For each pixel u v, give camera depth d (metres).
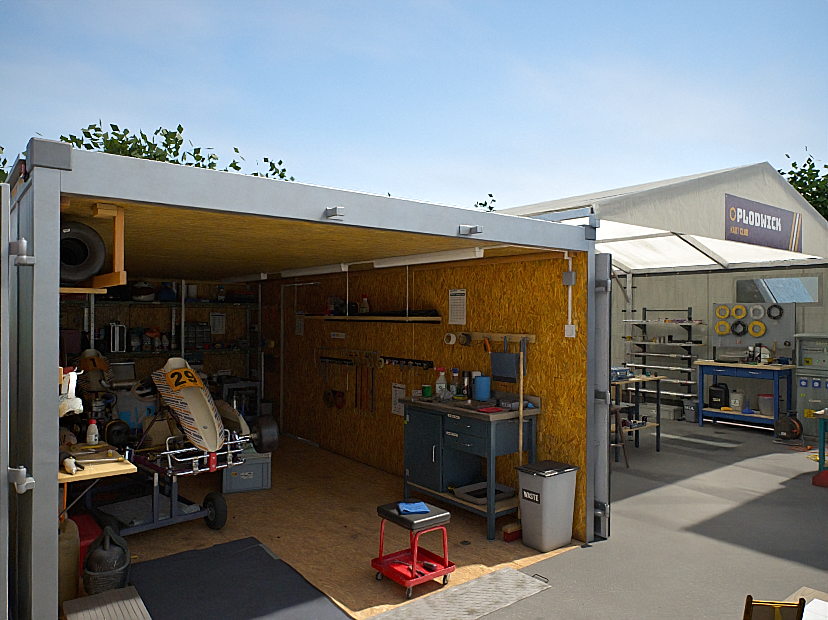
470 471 4.677
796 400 7.929
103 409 4.174
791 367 7.741
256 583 3.413
